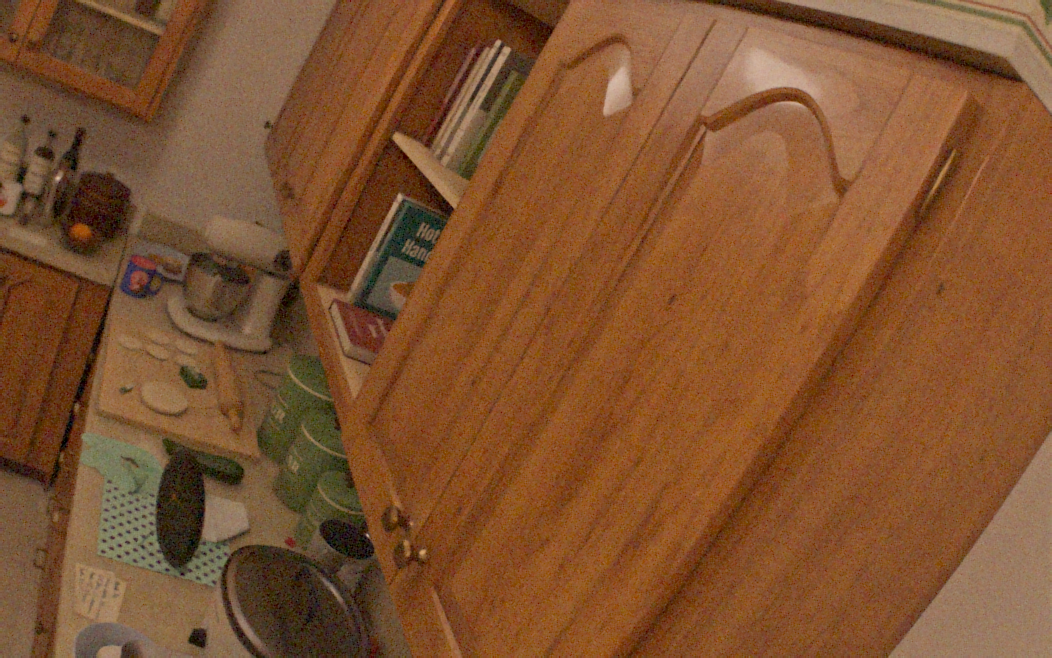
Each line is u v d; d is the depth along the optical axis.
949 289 0.533
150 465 1.663
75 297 2.406
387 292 1.685
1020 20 0.458
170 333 2.294
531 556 0.748
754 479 0.581
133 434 1.764
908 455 0.597
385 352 1.190
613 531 0.675
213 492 1.749
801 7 0.665
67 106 2.513
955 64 0.537
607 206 0.834
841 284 0.551
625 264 0.789
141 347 2.087
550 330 0.846
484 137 1.512
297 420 1.967
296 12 2.657
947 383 0.577
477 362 0.964
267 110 2.775
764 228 0.637
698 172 0.730
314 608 1.245
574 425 0.762
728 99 0.723
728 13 0.800
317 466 1.824
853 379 0.542
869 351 0.538
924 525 0.652
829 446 0.556
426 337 1.094
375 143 1.675
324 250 1.728
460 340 1.009
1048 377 0.632
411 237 1.651
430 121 1.707
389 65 1.749
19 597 2.184
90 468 1.568
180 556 1.462
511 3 1.646
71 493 1.754
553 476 0.763
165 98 2.629
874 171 0.553
